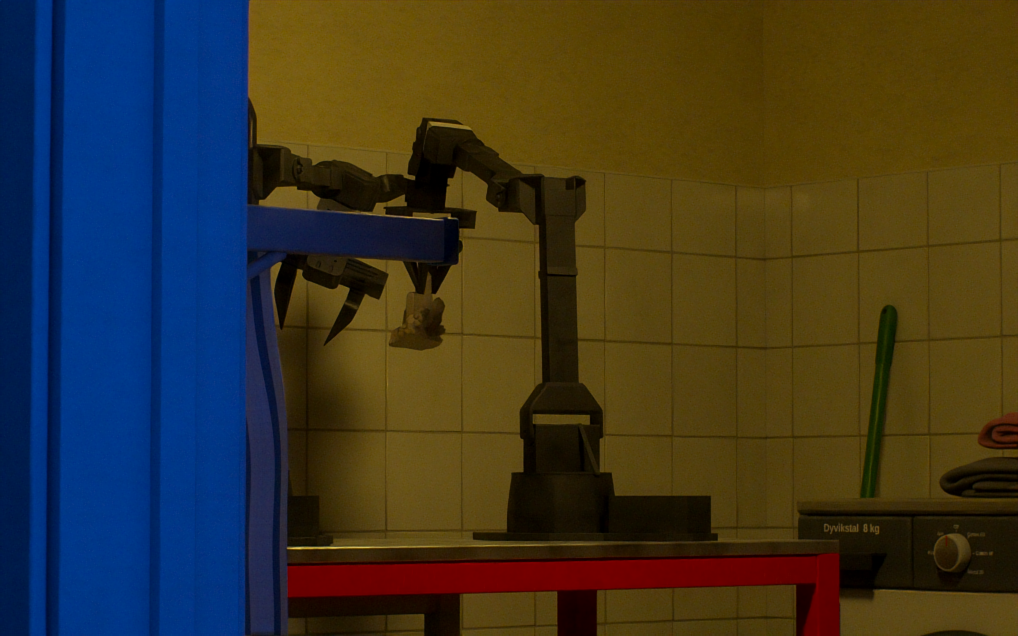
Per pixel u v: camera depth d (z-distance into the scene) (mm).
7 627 1923
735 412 5183
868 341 5058
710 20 5198
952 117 4948
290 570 3174
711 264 5162
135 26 1964
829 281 5130
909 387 4985
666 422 5075
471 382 4801
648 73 5096
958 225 4920
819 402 5136
